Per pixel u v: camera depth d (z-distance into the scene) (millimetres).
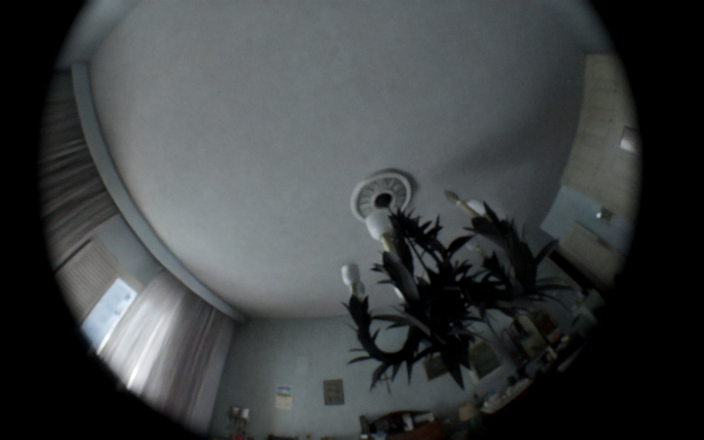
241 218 999
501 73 724
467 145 939
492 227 266
